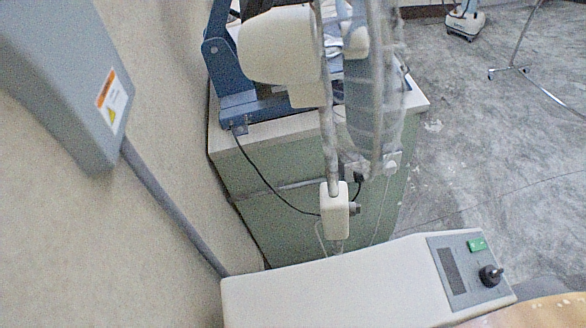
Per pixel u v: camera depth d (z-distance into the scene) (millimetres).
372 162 303
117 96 322
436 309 367
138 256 367
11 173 195
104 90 292
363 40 370
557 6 2782
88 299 240
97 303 251
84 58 256
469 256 447
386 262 430
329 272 436
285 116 867
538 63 2206
